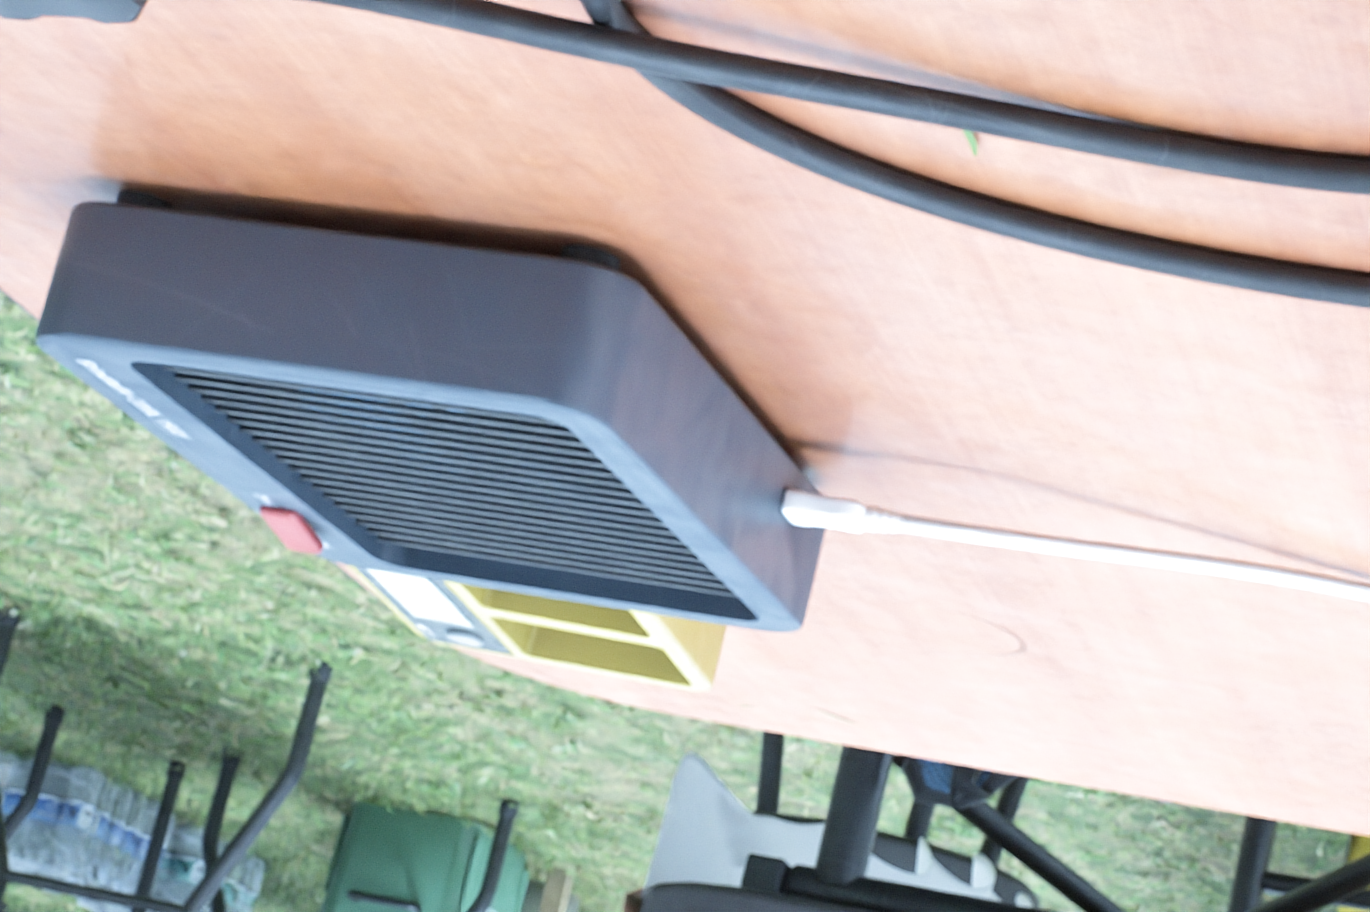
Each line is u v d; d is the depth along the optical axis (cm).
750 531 95.6
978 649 116.9
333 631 529.9
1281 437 88.6
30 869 724.6
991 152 75.0
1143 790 131.7
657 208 83.2
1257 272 76.8
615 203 83.5
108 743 679.7
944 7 68.4
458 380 85.8
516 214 85.9
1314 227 74.8
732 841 220.2
